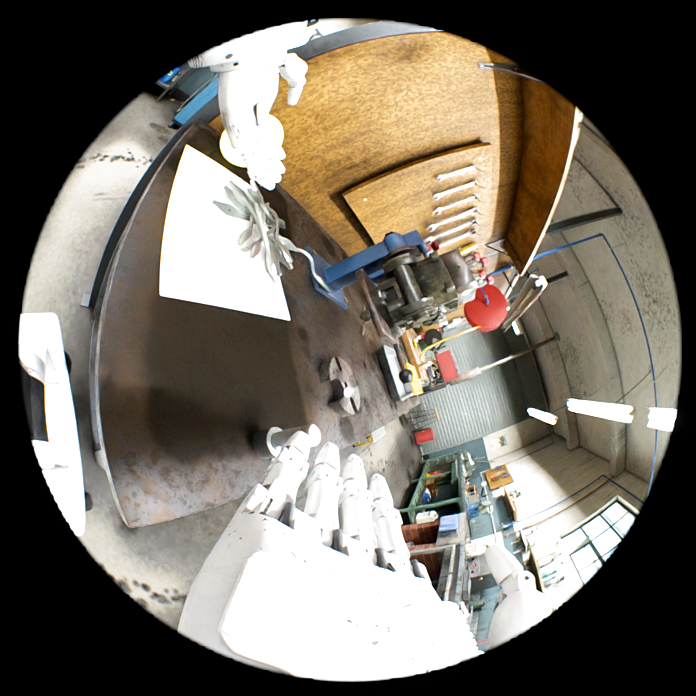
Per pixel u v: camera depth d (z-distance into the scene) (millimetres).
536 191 521
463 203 677
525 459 3416
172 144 253
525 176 526
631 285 856
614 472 1101
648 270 533
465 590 813
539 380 4101
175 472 122
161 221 166
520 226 788
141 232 141
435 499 3588
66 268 362
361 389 518
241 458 186
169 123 887
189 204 208
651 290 563
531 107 213
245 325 258
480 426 4513
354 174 541
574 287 1779
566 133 180
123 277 122
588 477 1568
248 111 89
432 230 777
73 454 202
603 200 766
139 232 139
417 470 4121
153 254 155
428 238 819
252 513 50
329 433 337
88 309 506
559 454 2739
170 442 130
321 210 649
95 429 356
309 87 252
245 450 194
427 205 672
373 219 698
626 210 520
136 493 85
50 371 186
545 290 2848
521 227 784
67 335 387
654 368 653
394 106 332
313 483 96
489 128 373
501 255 1184
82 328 470
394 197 617
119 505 69
